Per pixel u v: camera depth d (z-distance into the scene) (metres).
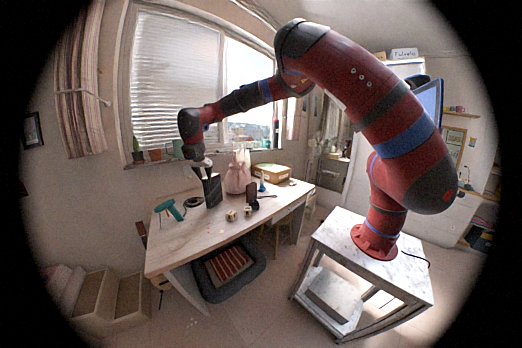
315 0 0.507
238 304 0.591
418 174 0.101
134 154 0.489
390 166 0.142
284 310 0.551
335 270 0.790
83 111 0.236
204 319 0.467
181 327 0.387
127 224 0.532
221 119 0.468
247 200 0.646
